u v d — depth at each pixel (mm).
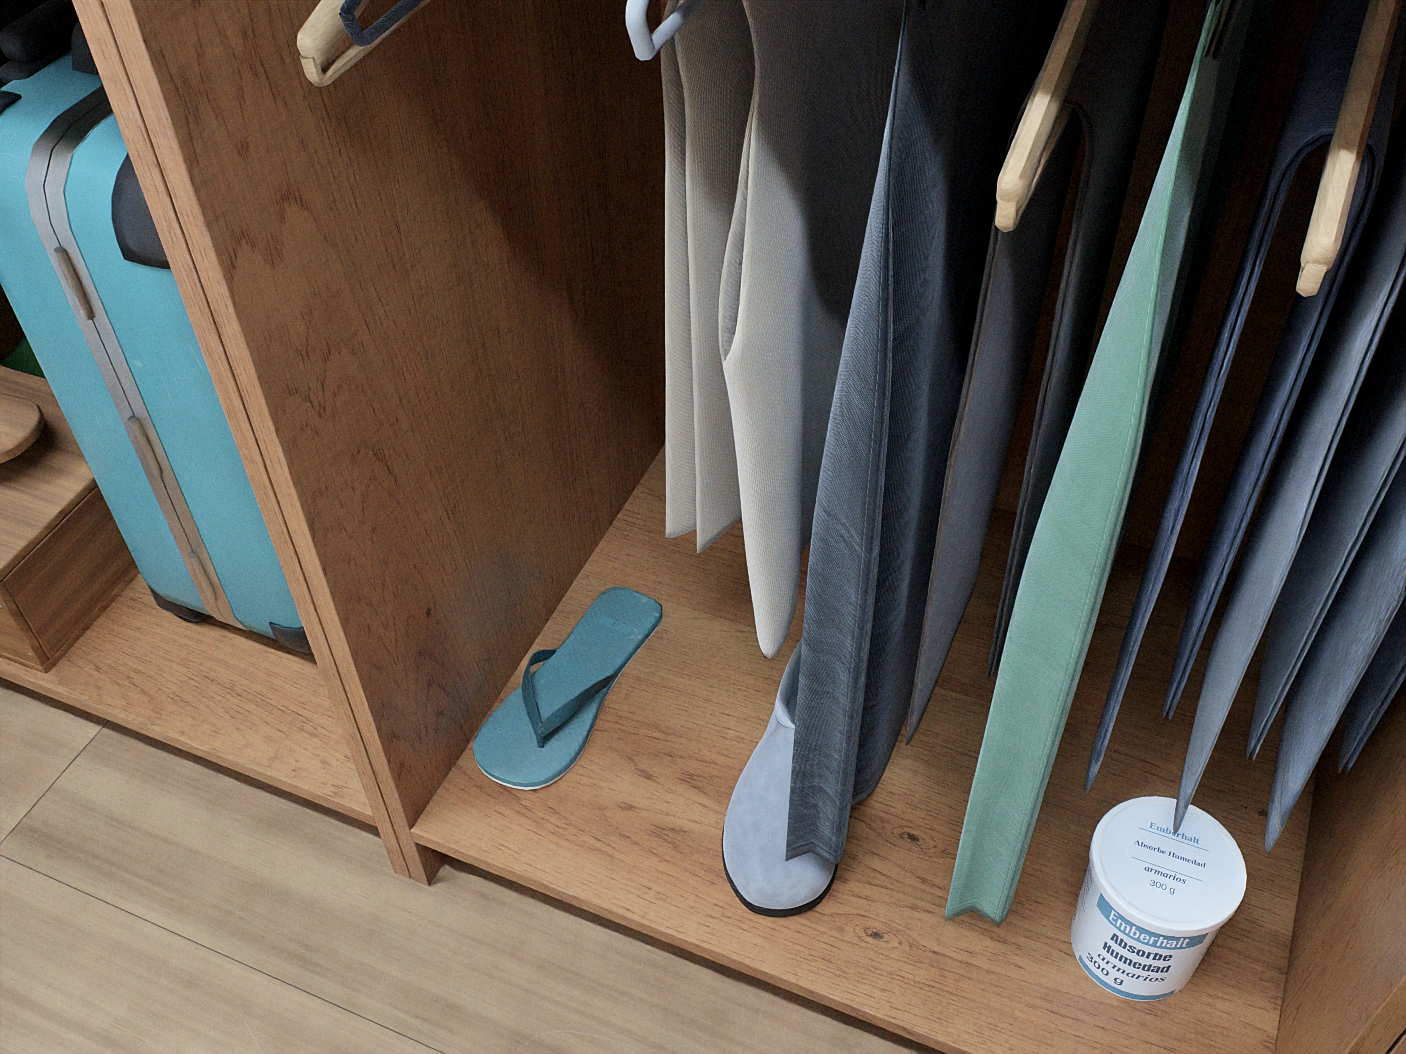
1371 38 618
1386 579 792
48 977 1203
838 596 845
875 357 700
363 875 1264
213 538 1168
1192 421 892
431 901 1244
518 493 1197
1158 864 1000
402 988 1188
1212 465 1286
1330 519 932
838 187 912
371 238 883
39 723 1392
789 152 798
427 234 944
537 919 1230
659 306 1385
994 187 916
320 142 807
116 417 1097
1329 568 871
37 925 1238
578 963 1200
